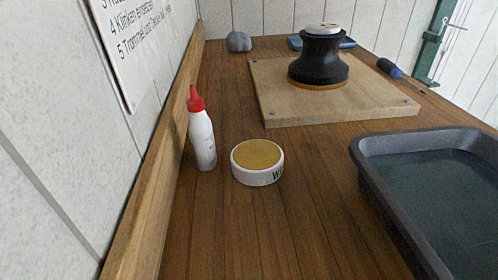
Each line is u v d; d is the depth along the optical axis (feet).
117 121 0.893
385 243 1.018
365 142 1.222
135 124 1.050
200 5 3.552
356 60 2.503
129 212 0.841
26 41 0.523
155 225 0.973
